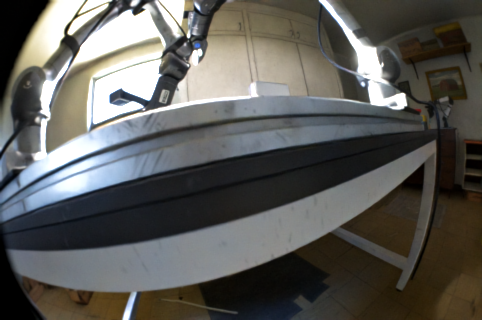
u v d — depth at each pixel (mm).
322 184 113
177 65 299
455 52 594
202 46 388
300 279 886
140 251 73
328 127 127
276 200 99
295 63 1266
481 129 640
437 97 1185
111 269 61
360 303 572
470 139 786
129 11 137
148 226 68
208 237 93
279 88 538
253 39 1082
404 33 1189
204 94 999
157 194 69
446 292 299
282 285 860
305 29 1278
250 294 809
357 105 142
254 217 105
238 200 89
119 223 60
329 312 584
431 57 992
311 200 123
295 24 1225
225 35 983
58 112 620
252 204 93
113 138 64
